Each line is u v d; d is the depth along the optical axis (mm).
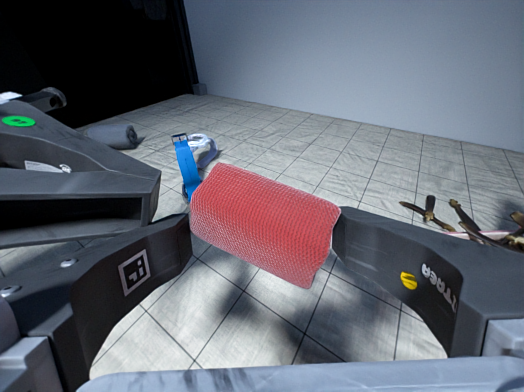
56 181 74
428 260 64
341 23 468
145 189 86
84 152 91
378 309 203
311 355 176
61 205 83
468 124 442
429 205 295
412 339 183
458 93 425
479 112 423
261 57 613
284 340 185
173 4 637
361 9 437
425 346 179
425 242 67
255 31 582
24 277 58
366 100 523
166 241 93
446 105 445
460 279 50
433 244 65
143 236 84
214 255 254
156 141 499
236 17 590
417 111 478
